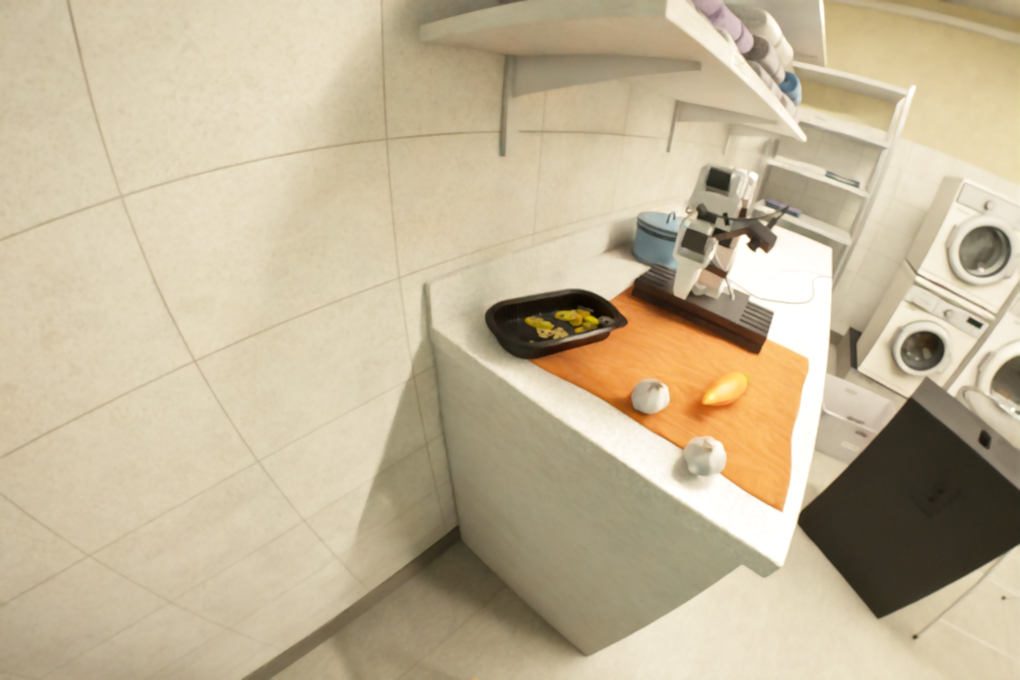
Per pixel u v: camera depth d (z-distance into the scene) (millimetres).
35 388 196
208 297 321
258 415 428
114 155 194
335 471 585
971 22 862
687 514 355
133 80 178
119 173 204
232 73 238
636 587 497
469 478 788
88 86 153
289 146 317
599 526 495
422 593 969
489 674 791
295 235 371
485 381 540
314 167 349
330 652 777
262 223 335
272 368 419
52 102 137
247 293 355
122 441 286
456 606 948
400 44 340
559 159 645
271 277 370
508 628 905
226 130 262
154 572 357
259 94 267
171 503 358
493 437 610
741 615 911
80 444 246
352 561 741
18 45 99
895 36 1215
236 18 212
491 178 551
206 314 326
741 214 511
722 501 353
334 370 499
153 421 312
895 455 805
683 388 504
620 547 480
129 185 216
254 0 213
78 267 204
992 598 726
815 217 2098
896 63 1289
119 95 175
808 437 429
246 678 598
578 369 525
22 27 96
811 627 839
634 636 886
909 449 762
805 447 414
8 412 177
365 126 368
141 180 222
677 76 430
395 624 879
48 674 222
